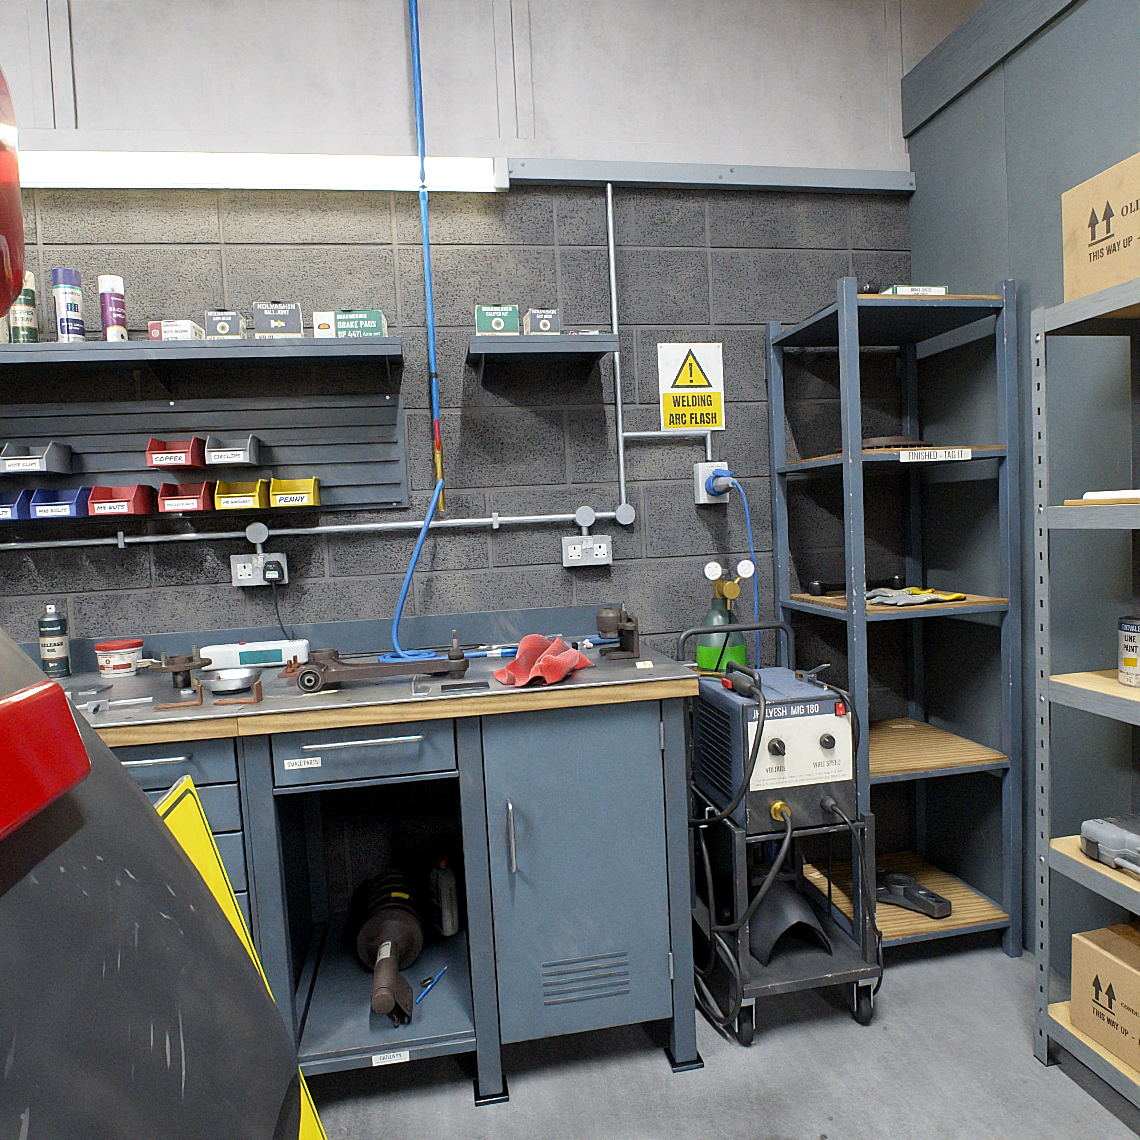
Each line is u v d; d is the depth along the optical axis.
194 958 0.172
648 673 1.762
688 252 2.399
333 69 2.199
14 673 0.178
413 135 2.230
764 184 2.386
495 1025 1.721
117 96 2.107
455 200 2.273
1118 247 1.453
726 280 2.424
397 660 2.021
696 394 2.425
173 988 0.158
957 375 2.343
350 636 2.272
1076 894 2.004
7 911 0.129
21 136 2.056
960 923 2.133
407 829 2.353
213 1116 0.148
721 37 2.385
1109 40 1.745
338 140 2.195
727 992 2.086
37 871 0.141
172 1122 0.137
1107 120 1.769
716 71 2.388
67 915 0.142
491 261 2.301
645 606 2.439
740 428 2.460
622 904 1.755
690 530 2.451
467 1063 1.856
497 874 1.702
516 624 2.354
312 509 2.242
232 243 2.176
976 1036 1.851
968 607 2.077
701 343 2.419
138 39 2.107
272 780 1.615
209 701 1.689
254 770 1.602
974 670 2.350
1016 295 2.087
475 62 2.265
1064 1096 1.641
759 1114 1.648
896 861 2.532
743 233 2.426
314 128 2.200
